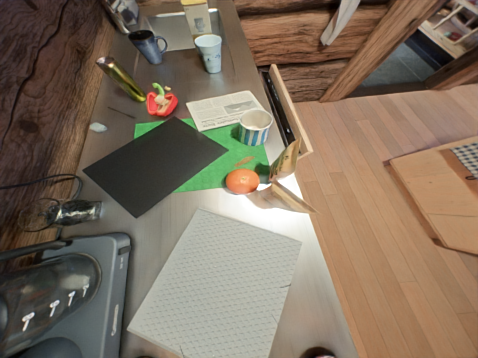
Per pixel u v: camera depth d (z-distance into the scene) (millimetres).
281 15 856
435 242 1052
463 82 1504
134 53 587
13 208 277
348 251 1052
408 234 1078
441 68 1599
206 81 506
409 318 902
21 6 340
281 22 867
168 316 254
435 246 1043
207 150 389
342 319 256
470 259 1005
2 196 264
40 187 318
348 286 975
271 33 915
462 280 963
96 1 583
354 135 1424
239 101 449
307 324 255
